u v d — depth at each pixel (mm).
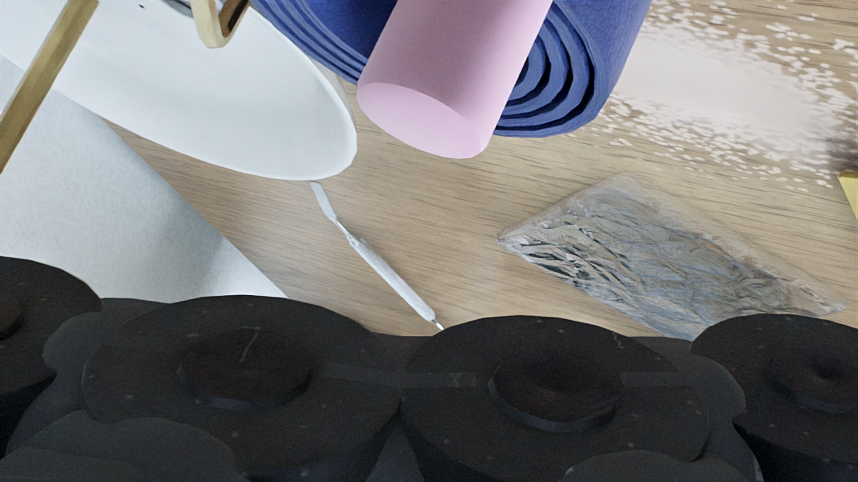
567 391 74
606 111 318
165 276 582
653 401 75
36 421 72
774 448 74
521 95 252
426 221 441
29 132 496
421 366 76
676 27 272
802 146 295
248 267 632
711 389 77
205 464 65
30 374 73
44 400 72
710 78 283
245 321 78
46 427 69
